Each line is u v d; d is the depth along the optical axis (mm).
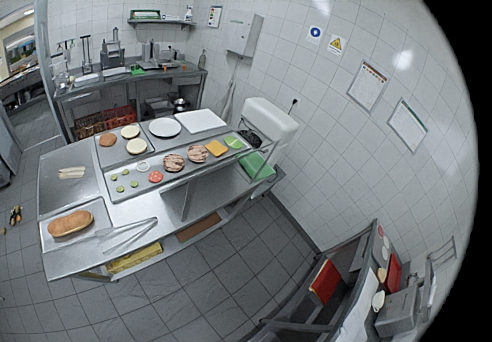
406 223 479
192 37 1939
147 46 1645
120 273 919
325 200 1223
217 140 957
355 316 297
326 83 902
